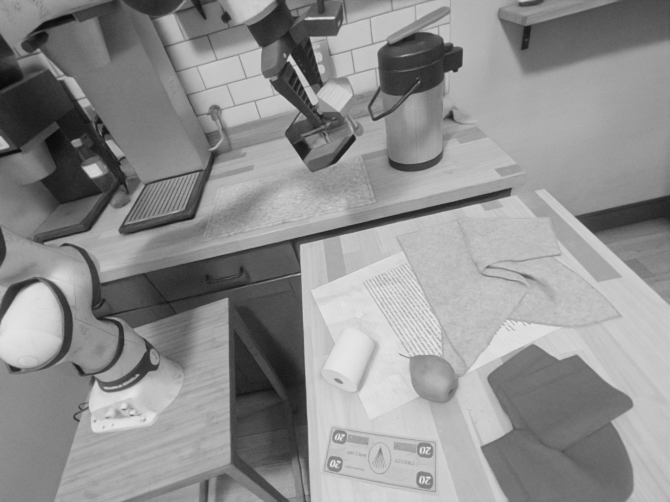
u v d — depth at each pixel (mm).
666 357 490
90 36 836
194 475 679
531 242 690
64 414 1221
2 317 570
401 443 485
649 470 406
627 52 1288
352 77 1262
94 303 654
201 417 763
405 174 985
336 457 487
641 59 1308
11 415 1049
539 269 643
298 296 1128
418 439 481
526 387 496
